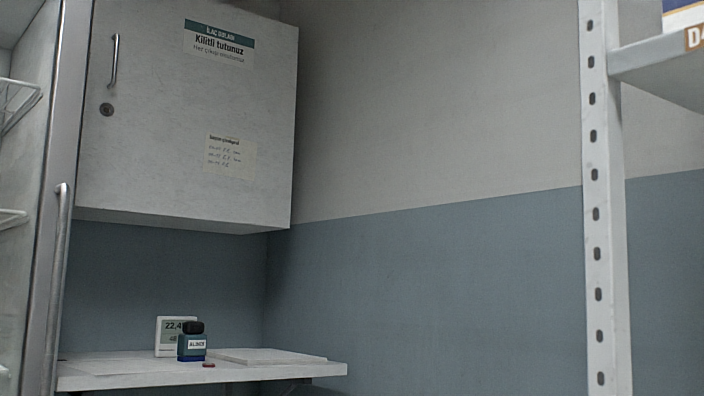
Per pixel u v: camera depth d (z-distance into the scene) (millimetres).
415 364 1440
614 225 604
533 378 1190
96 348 1683
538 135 1249
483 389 1280
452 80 1457
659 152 1052
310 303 1798
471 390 1303
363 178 1676
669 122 1045
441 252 1418
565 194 1183
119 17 1527
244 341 1944
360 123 1716
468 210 1369
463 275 1358
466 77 1423
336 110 1813
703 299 969
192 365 1418
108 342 1703
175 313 1822
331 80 1852
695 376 965
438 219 1437
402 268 1513
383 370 1522
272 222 1722
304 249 1856
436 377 1384
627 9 1130
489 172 1337
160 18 1590
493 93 1354
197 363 1462
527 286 1226
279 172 1752
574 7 1219
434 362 1394
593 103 629
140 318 1761
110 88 1496
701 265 978
